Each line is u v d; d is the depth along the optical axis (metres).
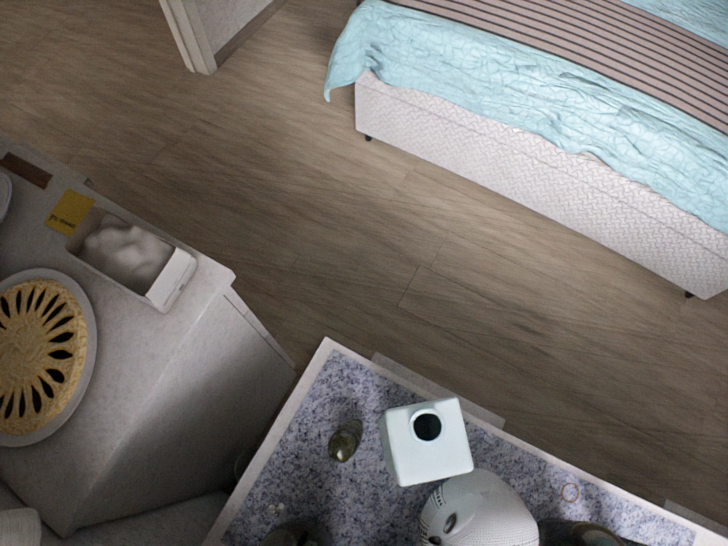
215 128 1.781
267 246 1.565
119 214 0.646
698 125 1.032
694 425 1.298
